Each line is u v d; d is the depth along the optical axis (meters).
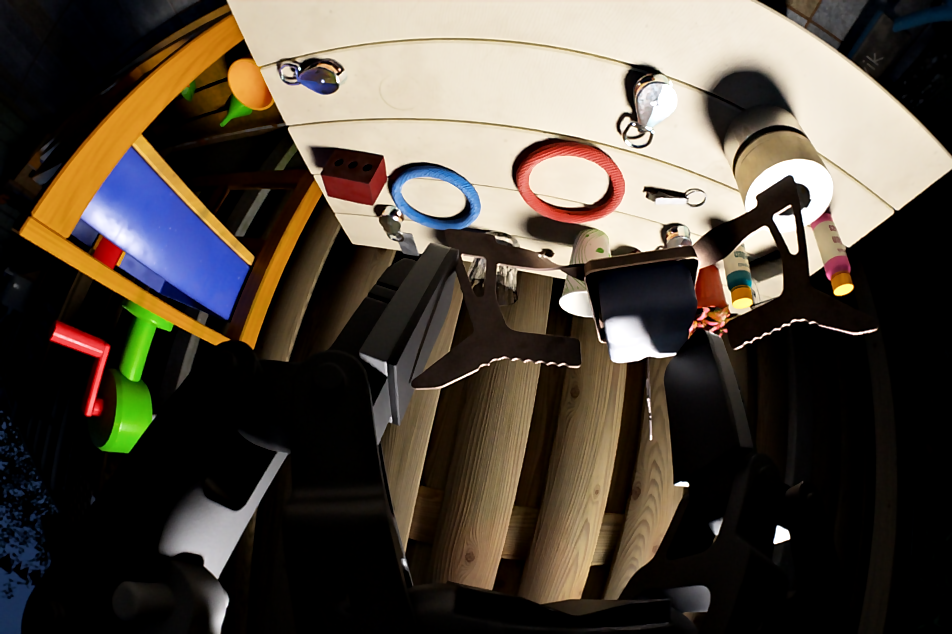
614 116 0.272
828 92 0.135
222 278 0.413
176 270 0.309
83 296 0.591
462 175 0.405
